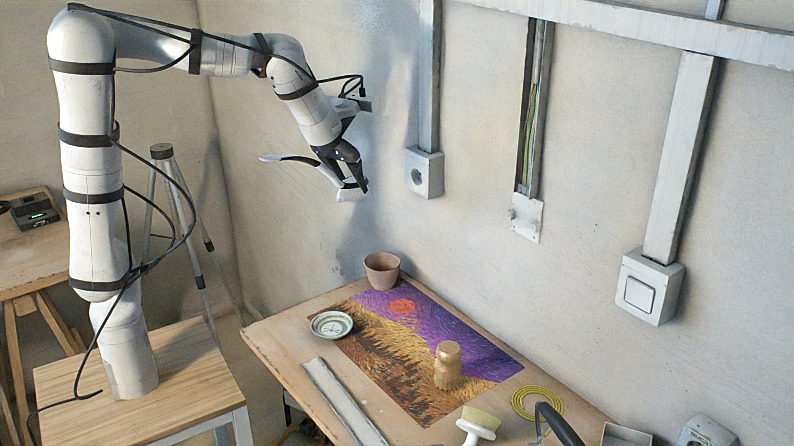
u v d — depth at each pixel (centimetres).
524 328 134.9
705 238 95.0
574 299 120.5
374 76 151.0
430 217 150.1
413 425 121.4
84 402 128.7
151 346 143.4
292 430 224.2
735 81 84.6
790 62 76.4
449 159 137.9
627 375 115.6
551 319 127.3
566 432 92.2
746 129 85.3
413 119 143.8
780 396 93.0
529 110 113.9
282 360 137.9
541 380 131.3
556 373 131.1
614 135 102.3
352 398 127.8
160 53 103.6
